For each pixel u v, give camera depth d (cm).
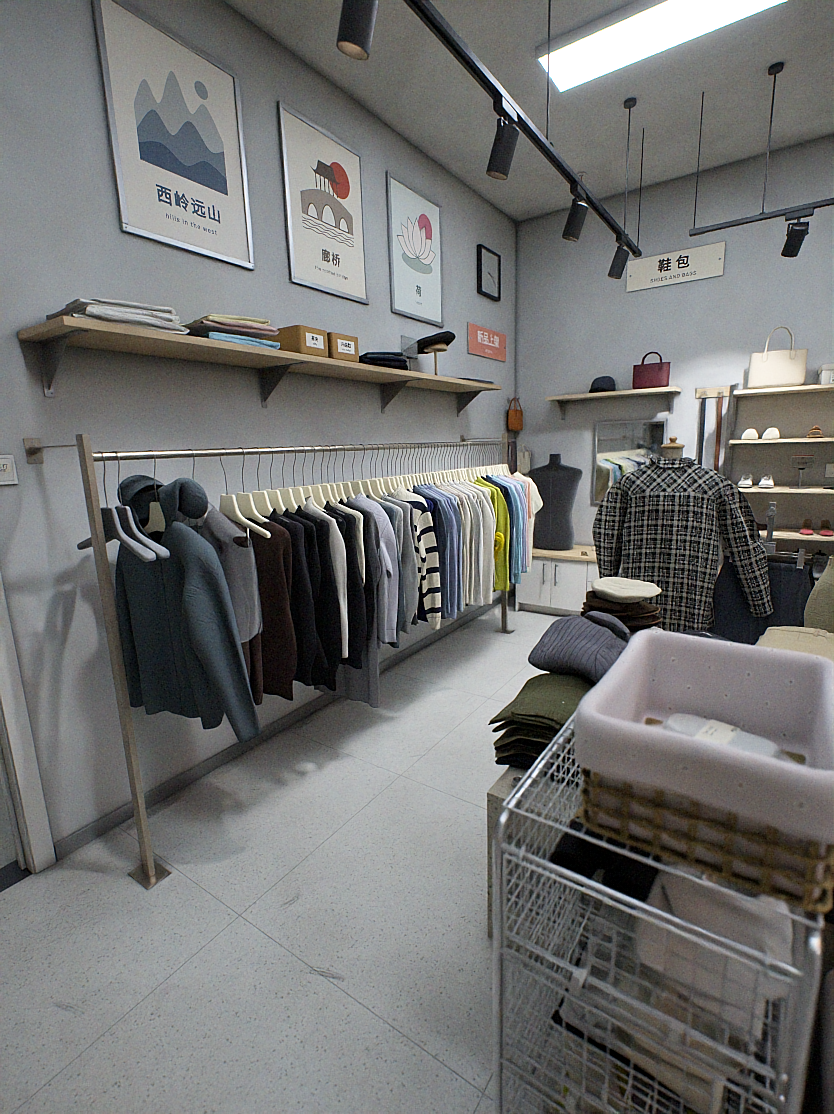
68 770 181.6
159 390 195.6
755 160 327.9
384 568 221.9
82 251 170.9
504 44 229.1
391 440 311.2
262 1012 129.8
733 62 244.6
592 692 79.5
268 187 226.3
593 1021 91.5
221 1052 121.5
